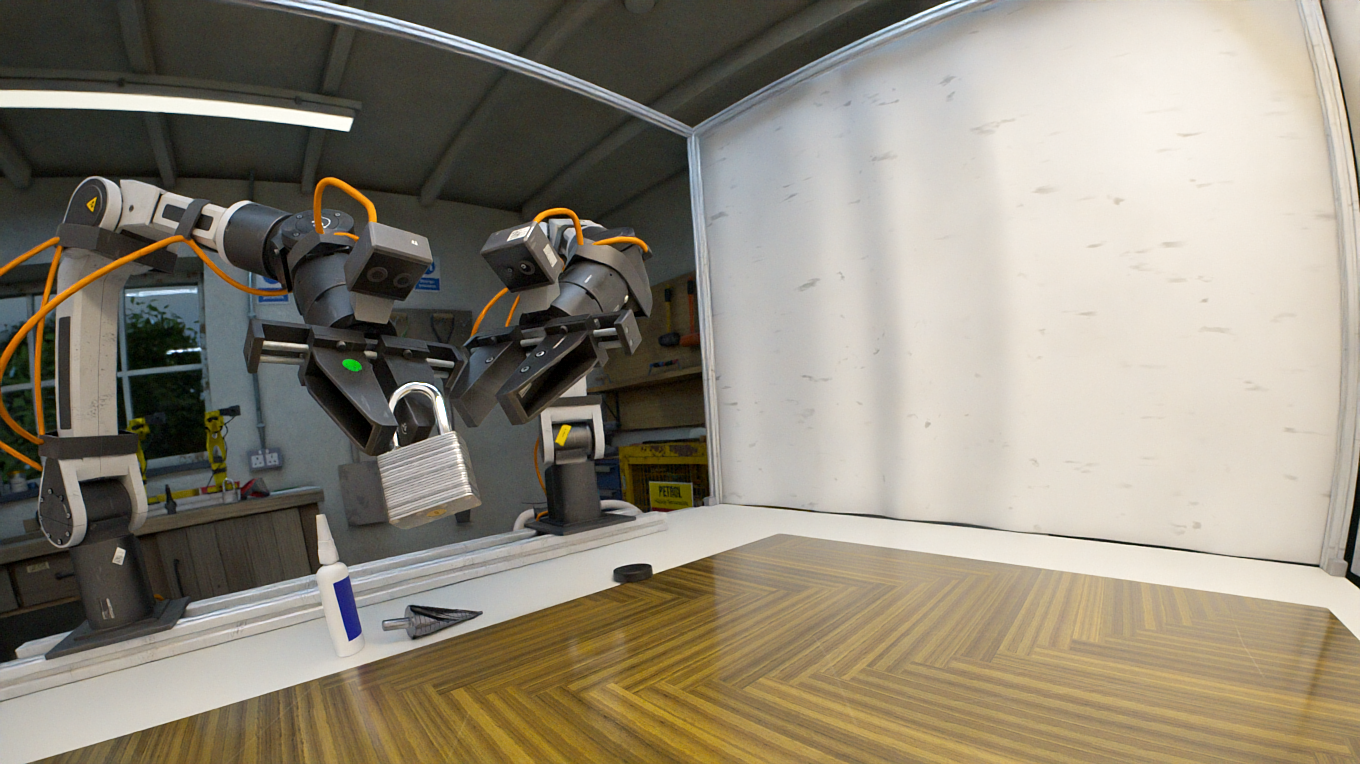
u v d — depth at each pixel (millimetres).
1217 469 445
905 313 707
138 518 357
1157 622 314
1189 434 467
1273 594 323
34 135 739
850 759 224
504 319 2522
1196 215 395
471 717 278
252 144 1322
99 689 275
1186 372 454
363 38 1016
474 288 2369
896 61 596
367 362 265
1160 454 498
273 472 1799
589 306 353
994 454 661
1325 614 262
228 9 722
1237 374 407
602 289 368
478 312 2408
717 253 940
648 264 2580
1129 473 532
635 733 260
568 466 703
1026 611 372
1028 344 590
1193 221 400
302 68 1049
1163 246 435
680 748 245
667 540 740
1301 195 302
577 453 708
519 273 312
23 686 243
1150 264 452
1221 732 181
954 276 649
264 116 1045
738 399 982
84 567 298
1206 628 288
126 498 340
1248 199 345
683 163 2190
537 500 2817
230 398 1624
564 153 1982
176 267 1431
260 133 1279
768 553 622
